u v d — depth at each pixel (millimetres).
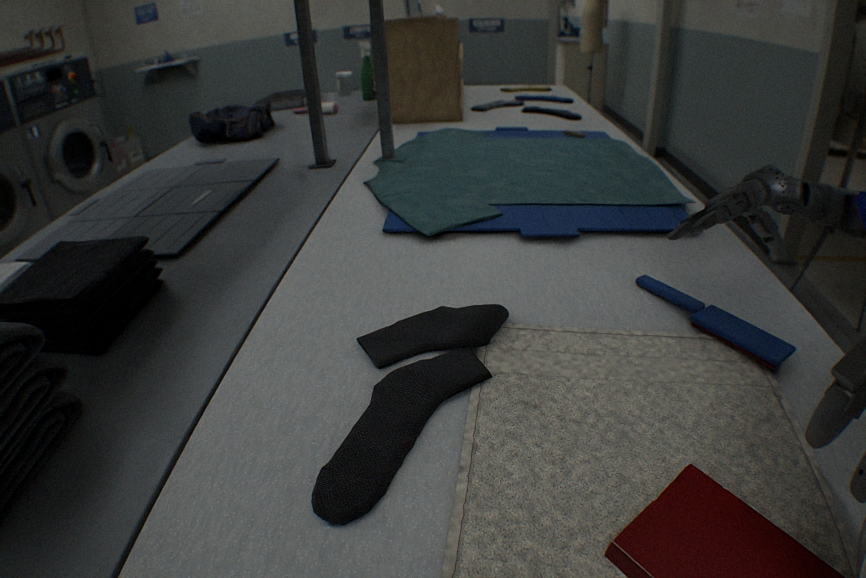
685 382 472
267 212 952
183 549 341
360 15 3611
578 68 5584
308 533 359
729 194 583
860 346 231
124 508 371
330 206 955
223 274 738
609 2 5128
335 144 1383
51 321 536
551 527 348
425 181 995
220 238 858
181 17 3649
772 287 621
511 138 1276
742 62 2542
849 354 236
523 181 971
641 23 4204
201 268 760
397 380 501
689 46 3255
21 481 370
